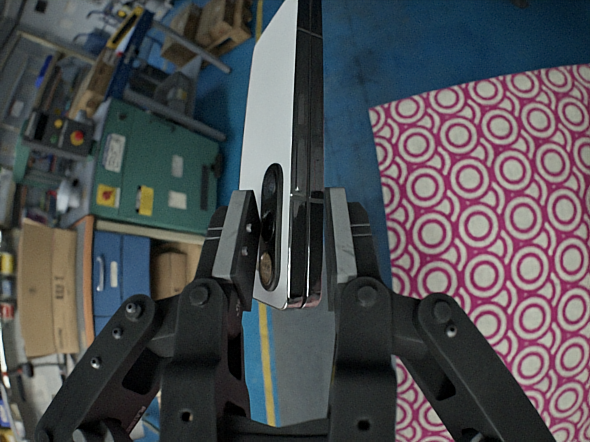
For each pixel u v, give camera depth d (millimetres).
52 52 3206
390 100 1210
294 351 1285
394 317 65
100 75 1078
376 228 1171
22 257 717
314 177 99
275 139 111
